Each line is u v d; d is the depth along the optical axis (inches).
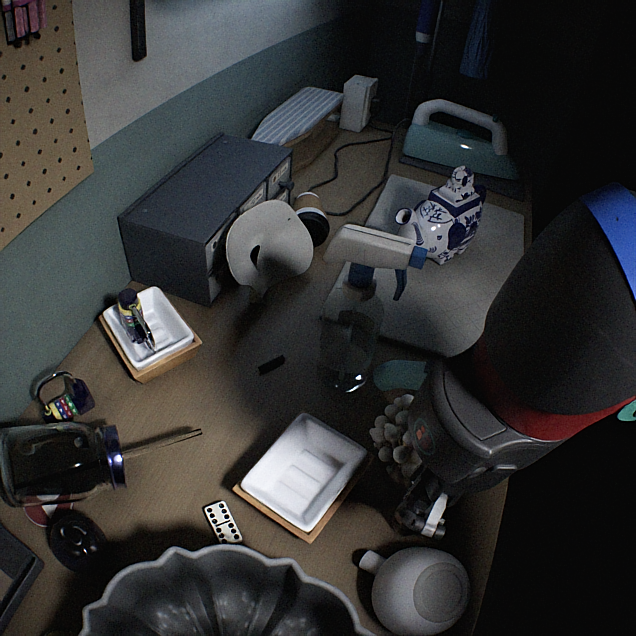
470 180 27.29
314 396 23.30
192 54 24.27
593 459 60.40
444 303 27.86
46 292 20.34
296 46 37.35
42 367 21.51
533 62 52.40
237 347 24.84
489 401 9.45
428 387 9.98
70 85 15.95
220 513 18.43
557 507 55.20
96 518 17.70
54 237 19.69
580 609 45.26
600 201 6.66
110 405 21.59
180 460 20.21
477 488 12.11
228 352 24.56
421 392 10.50
